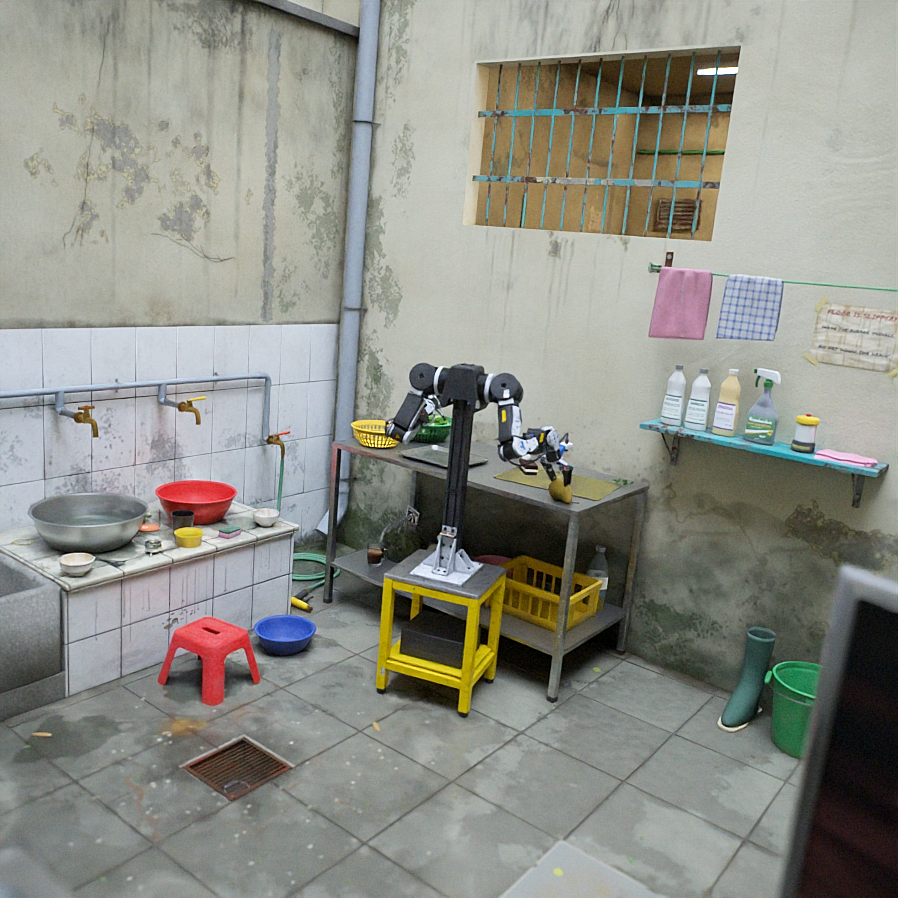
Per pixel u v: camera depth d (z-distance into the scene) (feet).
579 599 11.054
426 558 10.434
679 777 9.305
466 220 13.099
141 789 8.296
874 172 9.557
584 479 11.534
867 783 4.223
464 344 13.291
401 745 9.430
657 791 9.020
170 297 12.102
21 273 10.402
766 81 10.132
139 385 11.836
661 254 11.178
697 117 20.803
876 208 9.589
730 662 11.286
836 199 9.827
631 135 21.677
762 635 10.791
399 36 13.328
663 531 11.640
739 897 7.590
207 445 13.143
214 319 12.770
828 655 4.301
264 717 9.732
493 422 13.137
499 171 17.601
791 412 10.421
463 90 12.732
